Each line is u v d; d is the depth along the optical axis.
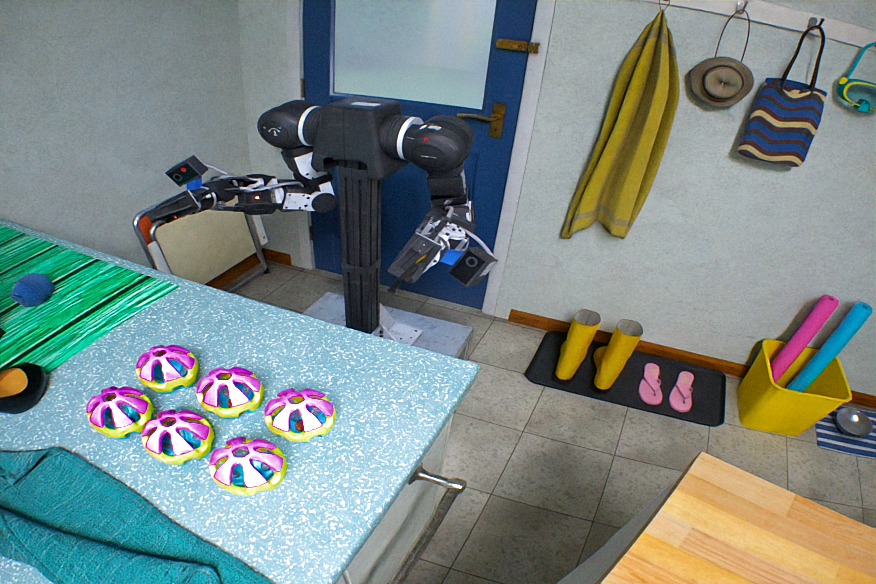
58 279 0.889
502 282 2.114
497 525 1.355
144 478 0.543
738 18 1.185
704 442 1.650
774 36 1.177
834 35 1.091
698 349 1.967
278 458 0.532
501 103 1.638
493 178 1.839
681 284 1.815
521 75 1.554
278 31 1.715
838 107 1.227
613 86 1.460
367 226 1.072
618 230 1.644
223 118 1.916
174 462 0.533
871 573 0.417
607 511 1.403
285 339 0.795
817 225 1.477
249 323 0.822
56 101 1.241
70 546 0.419
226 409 0.608
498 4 1.423
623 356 1.691
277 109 0.941
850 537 0.468
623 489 1.476
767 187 1.472
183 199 0.879
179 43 1.546
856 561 0.436
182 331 0.791
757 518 0.506
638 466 1.558
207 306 0.854
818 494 1.424
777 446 1.626
